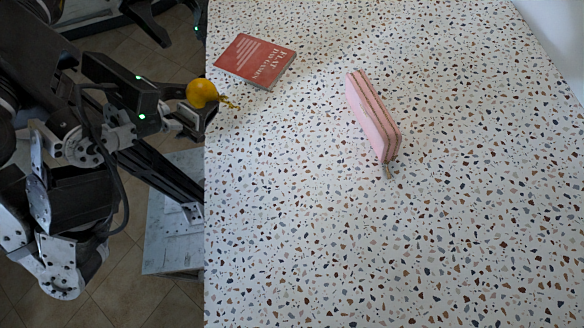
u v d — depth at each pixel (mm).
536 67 688
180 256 974
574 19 607
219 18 961
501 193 588
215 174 723
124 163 690
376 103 605
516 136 630
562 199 562
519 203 574
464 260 551
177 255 977
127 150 648
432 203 604
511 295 515
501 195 586
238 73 821
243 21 934
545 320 490
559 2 635
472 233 568
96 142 325
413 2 841
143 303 1406
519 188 585
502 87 683
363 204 629
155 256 989
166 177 792
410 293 545
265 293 591
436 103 696
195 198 947
